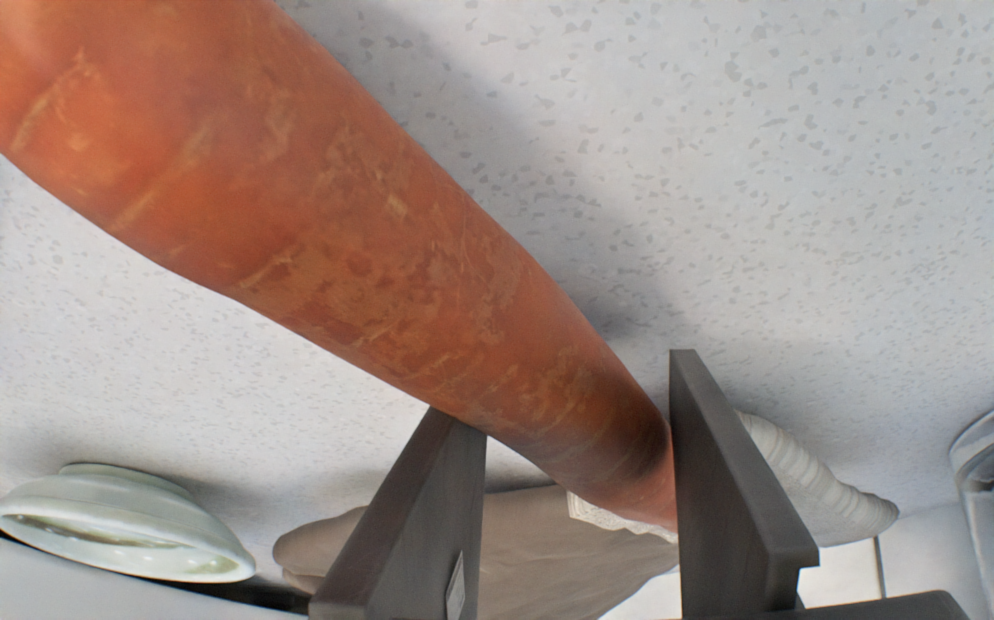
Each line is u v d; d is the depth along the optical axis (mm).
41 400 164
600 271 118
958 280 120
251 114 57
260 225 62
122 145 52
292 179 61
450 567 89
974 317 133
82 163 52
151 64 50
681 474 111
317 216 65
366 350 79
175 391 157
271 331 134
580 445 106
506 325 85
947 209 102
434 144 92
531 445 103
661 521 142
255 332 134
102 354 142
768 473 72
